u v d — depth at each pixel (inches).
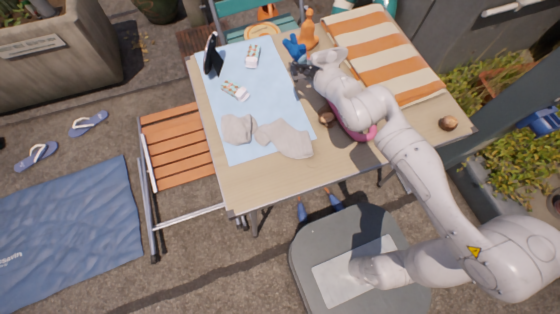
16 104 61.93
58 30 50.20
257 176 28.91
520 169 51.19
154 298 48.27
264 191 28.21
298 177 28.86
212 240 52.45
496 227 13.80
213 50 32.49
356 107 19.04
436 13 53.16
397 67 34.24
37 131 62.61
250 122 30.54
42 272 49.28
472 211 54.82
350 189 56.76
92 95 66.90
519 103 30.57
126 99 66.40
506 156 51.64
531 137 55.31
